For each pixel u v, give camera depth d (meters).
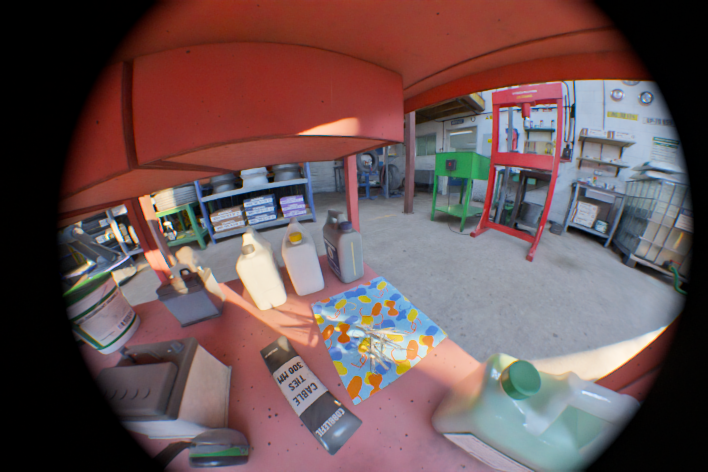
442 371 0.265
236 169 0.424
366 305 0.487
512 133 1.170
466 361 0.276
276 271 0.464
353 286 0.583
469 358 0.281
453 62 0.165
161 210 0.786
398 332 0.384
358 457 0.107
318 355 0.314
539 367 0.275
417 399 0.212
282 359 0.274
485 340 0.463
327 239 0.602
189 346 0.135
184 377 0.088
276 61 0.118
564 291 0.554
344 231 0.535
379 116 0.240
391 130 0.264
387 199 3.479
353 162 0.684
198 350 0.152
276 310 0.440
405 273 0.956
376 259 1.123
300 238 0.466
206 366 0.150
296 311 0.448
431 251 1.209
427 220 1.981
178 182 0.282
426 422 0.163
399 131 0.274
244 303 0.442
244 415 0.132
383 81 0.214
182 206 0.932
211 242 1.382
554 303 0.509
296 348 0.324
